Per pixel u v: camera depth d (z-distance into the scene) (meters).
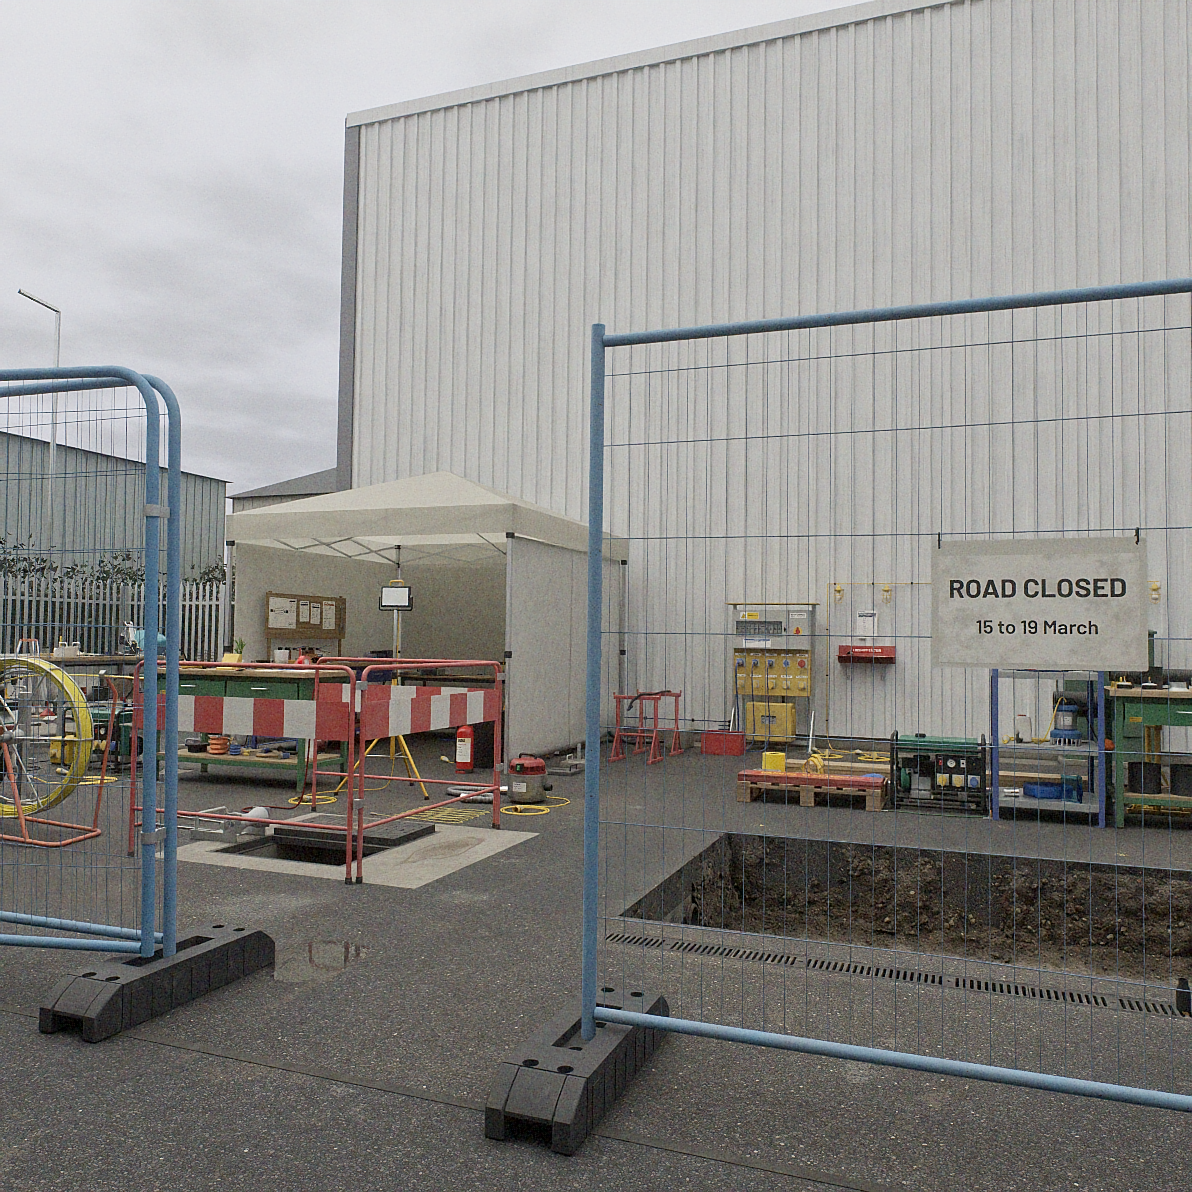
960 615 2.312
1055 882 5.328
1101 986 3.342
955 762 6.791
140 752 8.359
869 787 6.811
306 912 4.099
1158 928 5.130
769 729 10.373
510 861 5.092
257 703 4.814
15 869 4.769
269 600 9.900
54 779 7.703
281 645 10.209
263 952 3.412
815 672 10.573
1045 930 5.303
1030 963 5.229
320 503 9.608
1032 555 2.266
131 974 2.930
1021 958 5.278
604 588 10.736
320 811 6.465
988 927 5.437
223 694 7.497
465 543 12.044
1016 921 5.376
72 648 10.934
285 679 7.313
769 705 10.468
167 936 3.138
